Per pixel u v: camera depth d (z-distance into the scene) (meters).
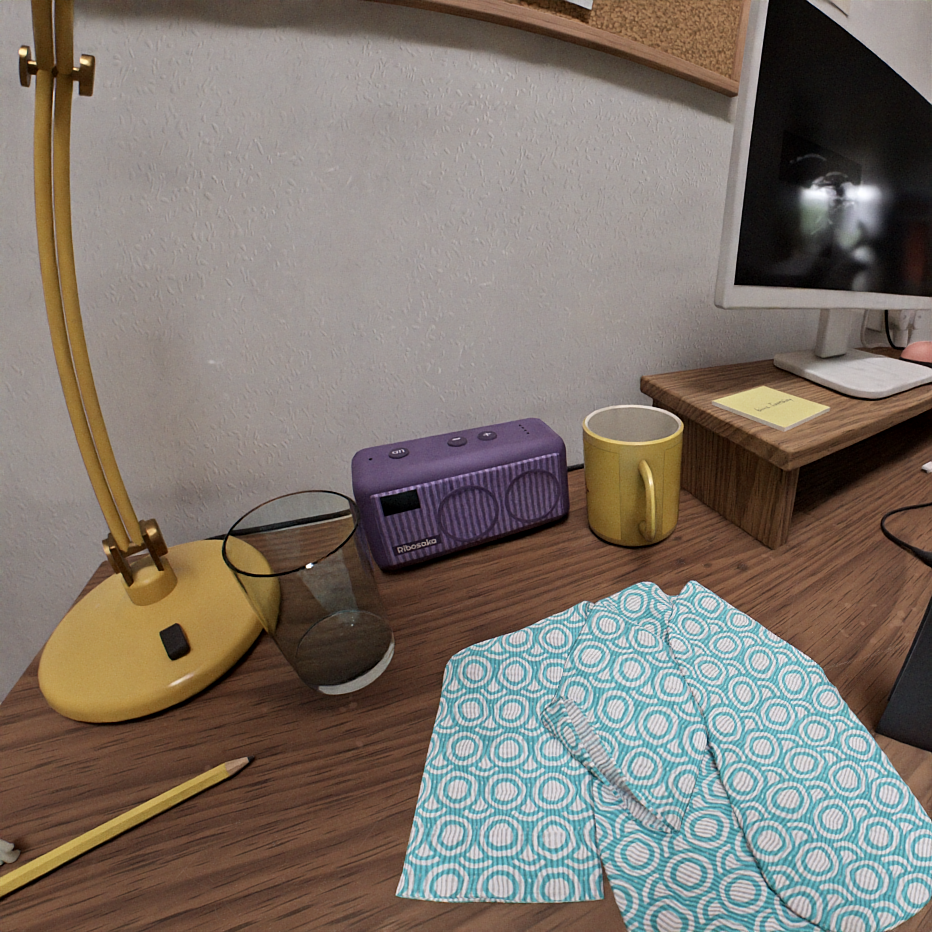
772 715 0.192
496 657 0.187
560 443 0.320
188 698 0.080
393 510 0.221
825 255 0.422
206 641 0.104
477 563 0.268
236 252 0.187
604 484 0.308
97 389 0.111
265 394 0.224
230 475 0.204
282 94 0.180
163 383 0.154
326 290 0.250
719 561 0.325
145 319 0.138
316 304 0.246
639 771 0.148
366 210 0.260
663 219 0.474
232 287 0.190
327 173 0.227
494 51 0.291
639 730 0.164
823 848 0.121
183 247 0.153
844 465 0.520
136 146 0.106
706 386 0.432
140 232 0.124
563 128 0.363
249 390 0.213
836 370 0.504
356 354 0.280
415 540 0.235
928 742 0.172
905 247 0.538
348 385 0.279
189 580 0.121
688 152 0.471
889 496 0.454
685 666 0.198
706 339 0.567
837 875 0.108
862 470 0.511
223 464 0.199
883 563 0.340
